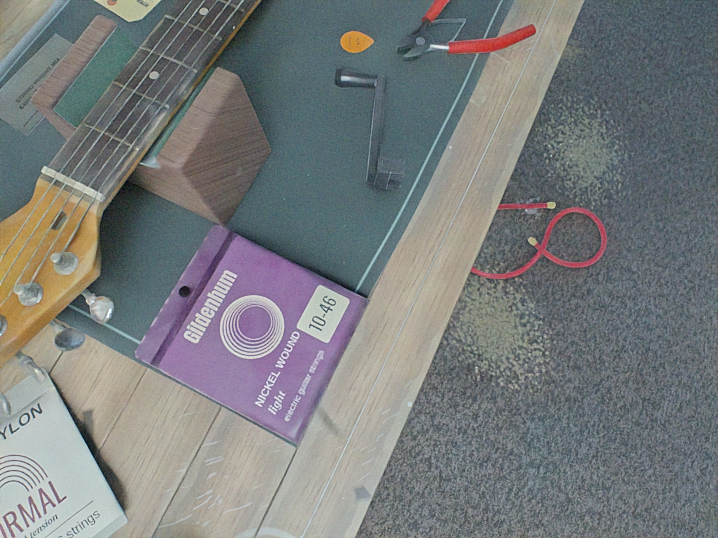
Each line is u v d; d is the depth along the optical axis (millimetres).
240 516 326
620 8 1590
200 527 324
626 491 1180
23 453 321
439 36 435
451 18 442
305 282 351
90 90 313
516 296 1305
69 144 297
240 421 343
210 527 324
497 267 1325
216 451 337
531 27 430
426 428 1203
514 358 1259
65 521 305
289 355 337
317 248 376
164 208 380
